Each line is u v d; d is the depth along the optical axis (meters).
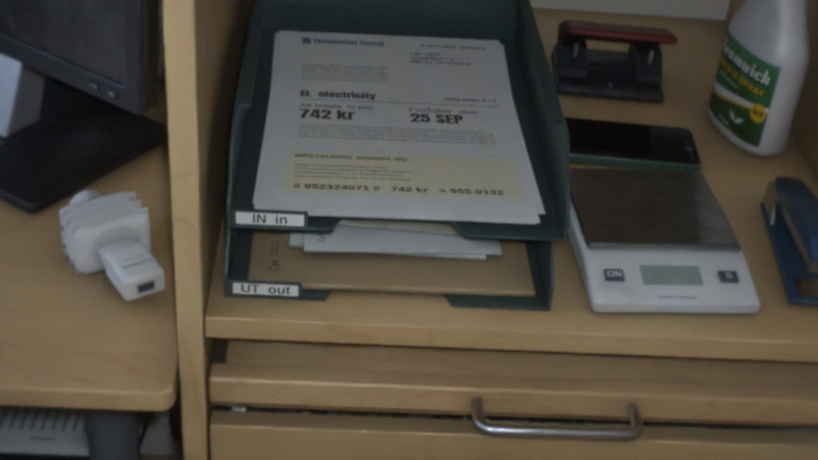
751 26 1.123
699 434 0.987
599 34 1.177
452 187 0.915
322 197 0.887
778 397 0.958
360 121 0.994
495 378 0.950
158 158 1.179
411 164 0.940
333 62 1.075
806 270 0.989
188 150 0.801
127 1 0.934
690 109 1.230
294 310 0.903
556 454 0.981
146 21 0.944
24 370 0.910
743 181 1.117
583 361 0.985
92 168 1.129
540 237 0.889
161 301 0.993
